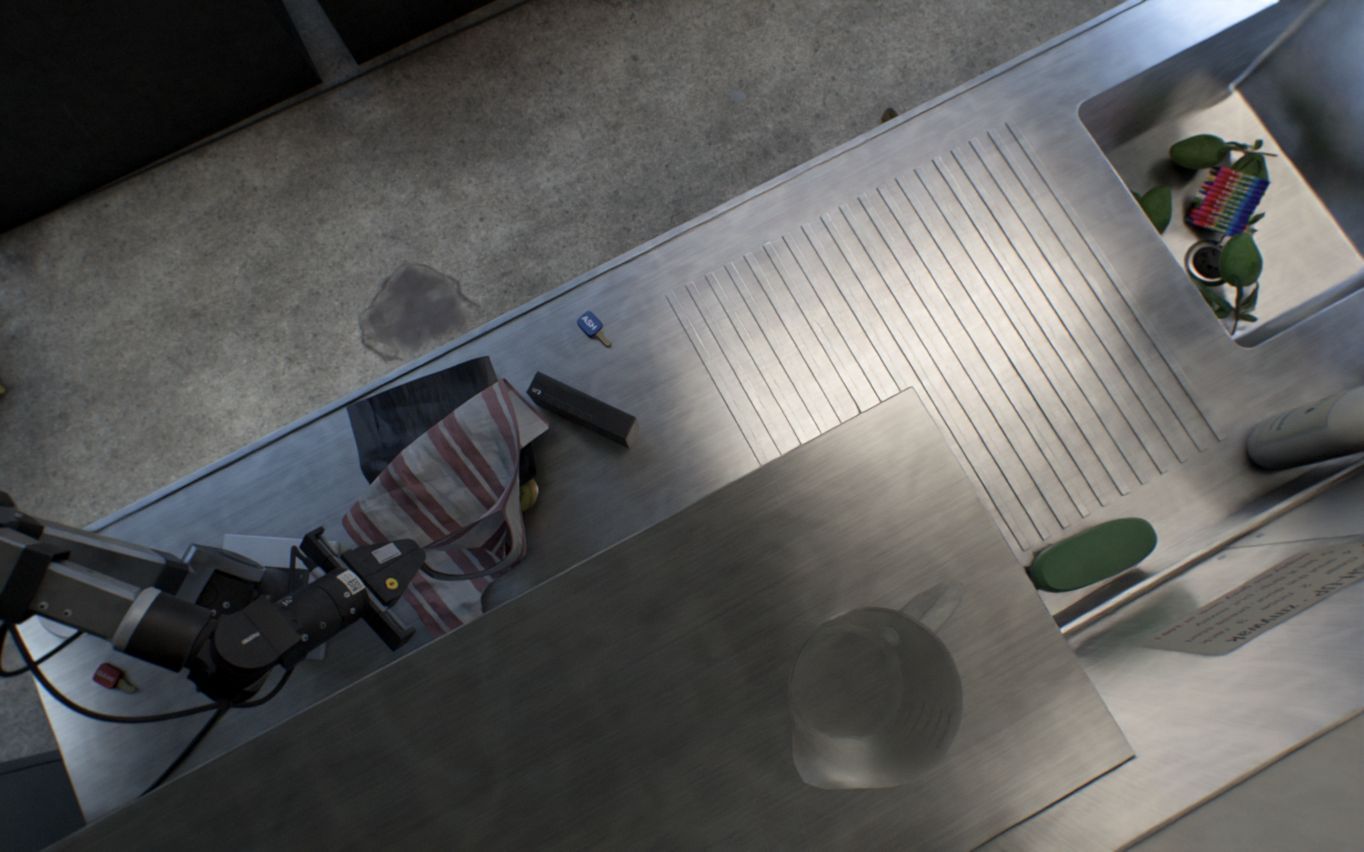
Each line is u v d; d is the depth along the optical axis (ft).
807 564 2.060
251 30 6.630
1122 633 2.966
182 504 3.769
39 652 3.654
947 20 7.489
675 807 1.957
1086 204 3.981
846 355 3.857
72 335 7.043
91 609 2.430
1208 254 4.878
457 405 3.830
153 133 7.055
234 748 1.996
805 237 3.969
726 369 3.852
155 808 1.973
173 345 7.014
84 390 6.950
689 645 2.027
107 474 6.812
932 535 2.069
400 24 7.299
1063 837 1.769
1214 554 3.347
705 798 1.960
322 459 3.799
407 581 3.053
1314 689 1.826
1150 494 3.716
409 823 1.958
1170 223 4.921
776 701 1.999
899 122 4.061
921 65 7.408
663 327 3.895
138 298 7.098
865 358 3.853
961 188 4.005
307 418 3.823
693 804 1.958
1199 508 3.702
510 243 7.143
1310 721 1.704
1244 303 4.739
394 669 2.026
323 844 1.952
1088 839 1.707
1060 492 3.724
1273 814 1.491
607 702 2.004
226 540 3.694
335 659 3.631
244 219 7.221
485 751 1.987
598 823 1.953
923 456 2.106
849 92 7.367
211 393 6.930
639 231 7.146
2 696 6.492
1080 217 3.969
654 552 2.070
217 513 3.759
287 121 7.393
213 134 7.375
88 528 3.741
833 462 2.106
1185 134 5.027
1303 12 4.481
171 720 3.592
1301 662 1.987
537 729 1.995
